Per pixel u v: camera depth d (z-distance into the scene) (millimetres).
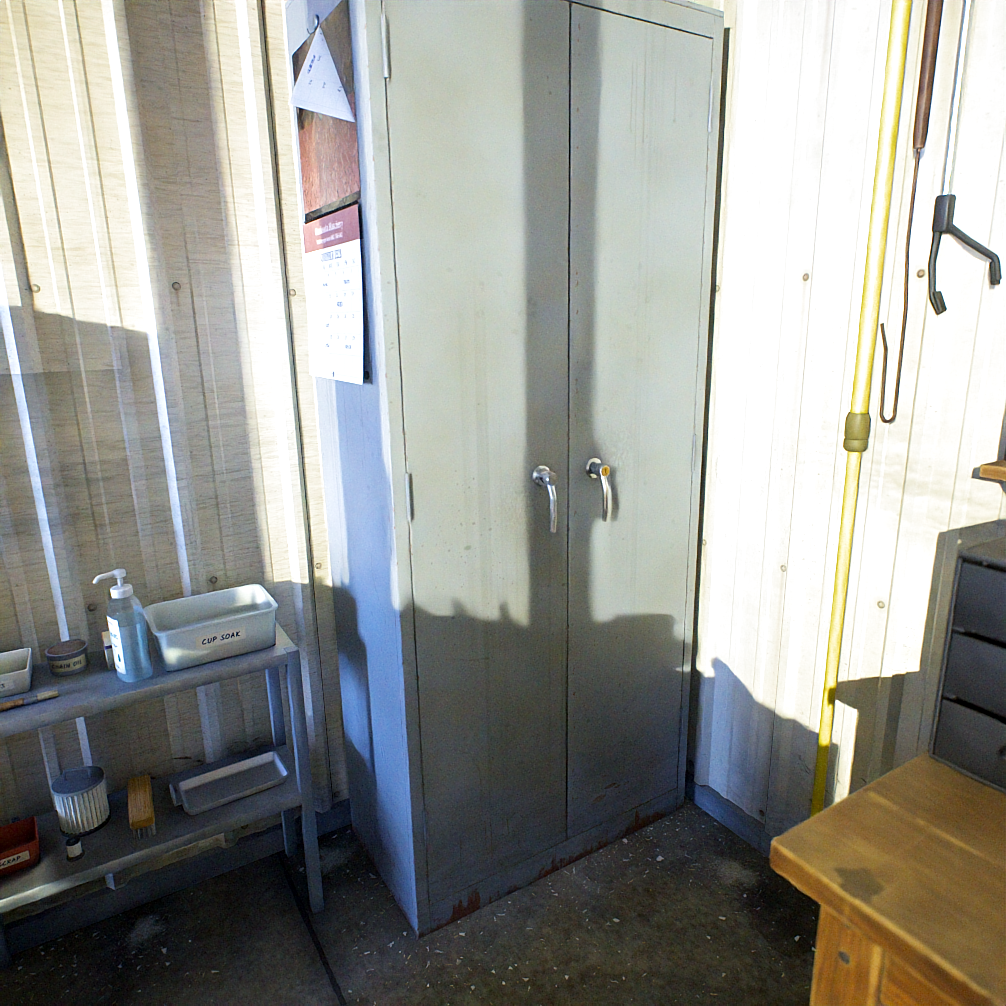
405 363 1217
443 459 1293
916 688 1350
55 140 1257
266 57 1404
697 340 1564
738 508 1653
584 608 1549
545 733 1563
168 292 1396
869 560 1390
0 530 1328
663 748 1785
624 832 1771
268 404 1540
